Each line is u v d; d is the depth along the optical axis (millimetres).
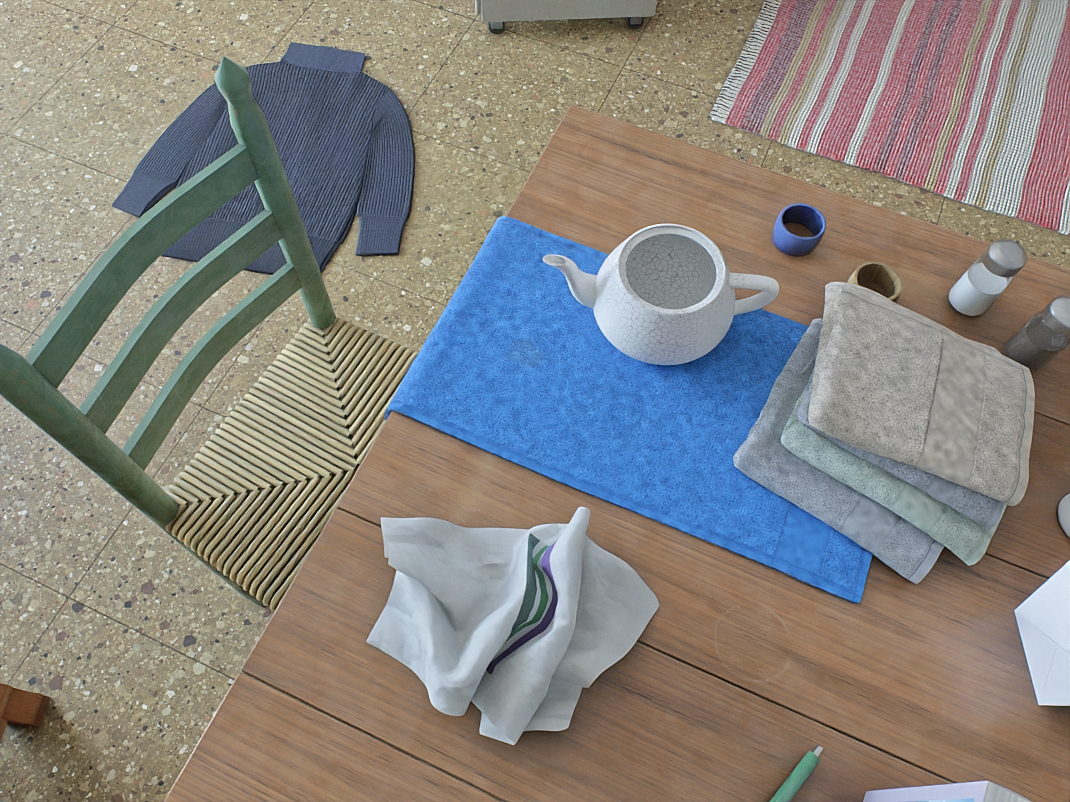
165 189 1807
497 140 1895
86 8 2070
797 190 868
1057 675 608
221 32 2039
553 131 1910
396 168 1839
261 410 1084
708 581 679
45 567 1433
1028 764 620
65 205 1789
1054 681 613
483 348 770
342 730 623
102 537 1459
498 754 617
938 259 830
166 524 1017
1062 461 732
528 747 619
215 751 615
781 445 710
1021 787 613
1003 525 705
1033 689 645
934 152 1893
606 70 2003
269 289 1005
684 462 721
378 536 691
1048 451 737
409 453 725
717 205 857
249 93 794
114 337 1643
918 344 710
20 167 1835
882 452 666
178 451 1535
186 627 1391
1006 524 705
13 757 1297
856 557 685
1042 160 1888
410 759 614
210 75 1973
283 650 648
